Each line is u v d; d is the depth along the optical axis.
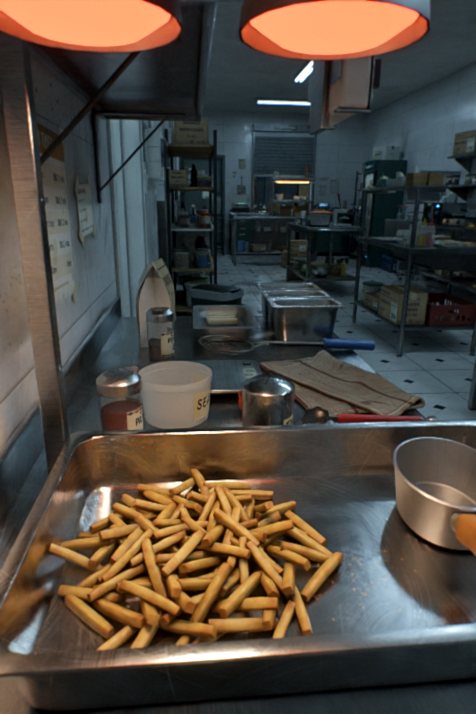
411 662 0.342
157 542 0.471
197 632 0.375
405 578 0.455
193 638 0.385
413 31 0.354
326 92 0.571
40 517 0.434
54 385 0.561
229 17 5.090
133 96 1.124
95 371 0.996
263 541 0.473
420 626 0.404
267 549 0.481
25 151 0.484
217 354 1.114
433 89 7.782
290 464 0.615
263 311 1.414
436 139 7.722
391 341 4.411
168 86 1.021
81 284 1.028
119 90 1.063
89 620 0.398
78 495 0.544
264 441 0.607
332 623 0.406
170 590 0.398
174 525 0.497
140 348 1.152
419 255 4.071
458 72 7.048
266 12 0.306
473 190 6.738
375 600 0.430
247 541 0.463
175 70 0.893
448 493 0.582
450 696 0.348
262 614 0.414
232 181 10.962
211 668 0.325
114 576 0.433
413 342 4.387
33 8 0.298
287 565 0.452
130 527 0.487
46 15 0.305
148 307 1.140
